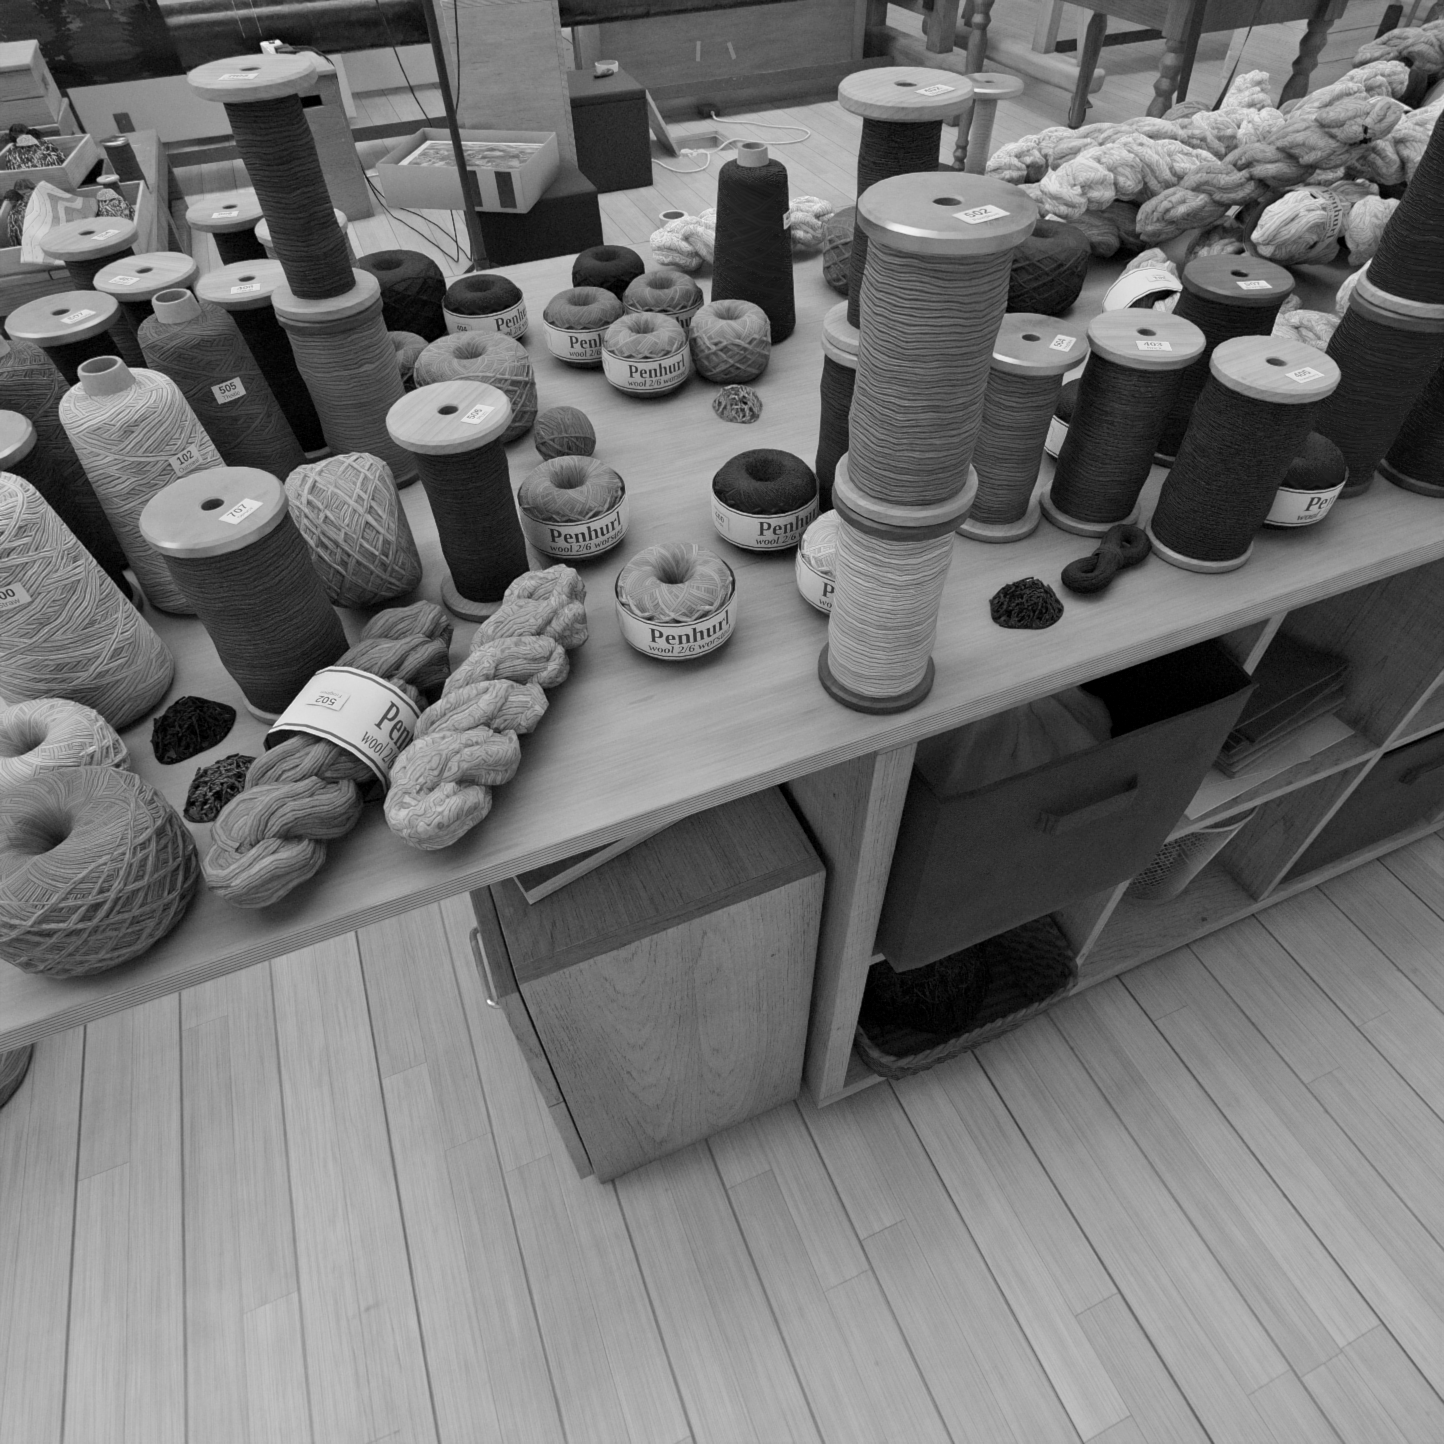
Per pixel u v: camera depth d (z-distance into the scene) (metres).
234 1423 0.996
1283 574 0.692
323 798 0.505
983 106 1.088
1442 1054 1.241
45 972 0.468
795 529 0.694
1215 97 4.146
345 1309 1.067
